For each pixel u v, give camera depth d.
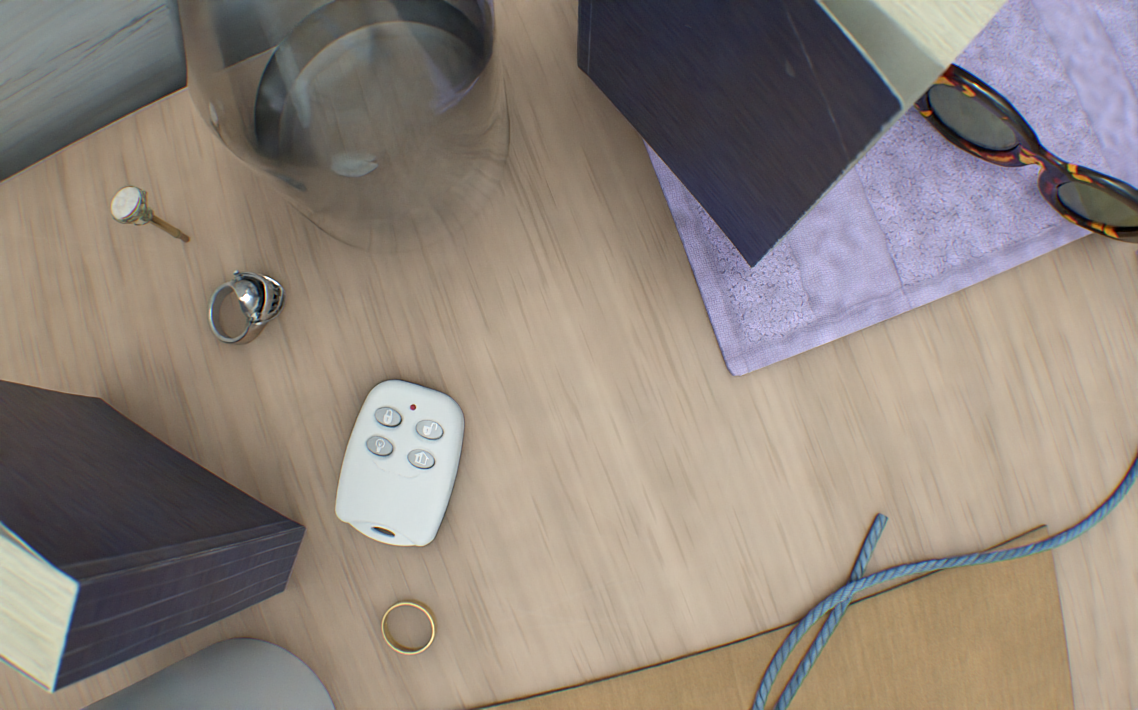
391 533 0.334
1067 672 0.317
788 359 0.345
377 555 0.333
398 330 0.347
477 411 0.342
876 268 0.347
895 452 0.339
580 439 0.340
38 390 0.286
